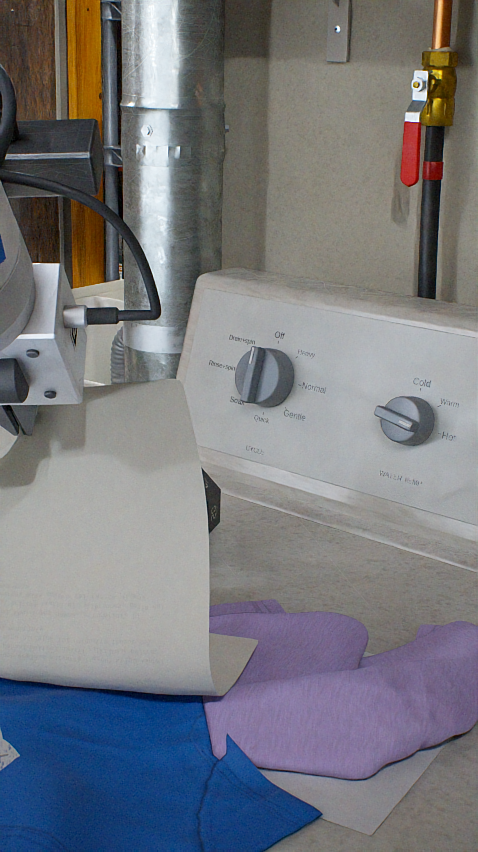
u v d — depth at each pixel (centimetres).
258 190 132.2
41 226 603.6
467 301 119.0
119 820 63.6
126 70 123.4
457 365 100.6
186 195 124.5
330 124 124.6
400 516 102.8
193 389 117.1
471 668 75.2
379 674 72.0
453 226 118.2
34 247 602.7
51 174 61.3
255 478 112.1
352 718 69.7
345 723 69.4
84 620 69.9
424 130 118.0
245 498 110.4
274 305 112.1
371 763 67.6
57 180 61.6
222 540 100.4
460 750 71.6
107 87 389.5
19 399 61.6
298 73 125.7
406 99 118.5
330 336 108.2
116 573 70.2
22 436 73.9
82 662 69.7
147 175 124.3
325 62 123.4
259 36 127.8
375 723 69.3
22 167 61.0
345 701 70.4
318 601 90.0
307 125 126.4
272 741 68.8
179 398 67.7
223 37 123.7
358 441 105.7
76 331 63.7
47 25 581.2
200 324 117.2
